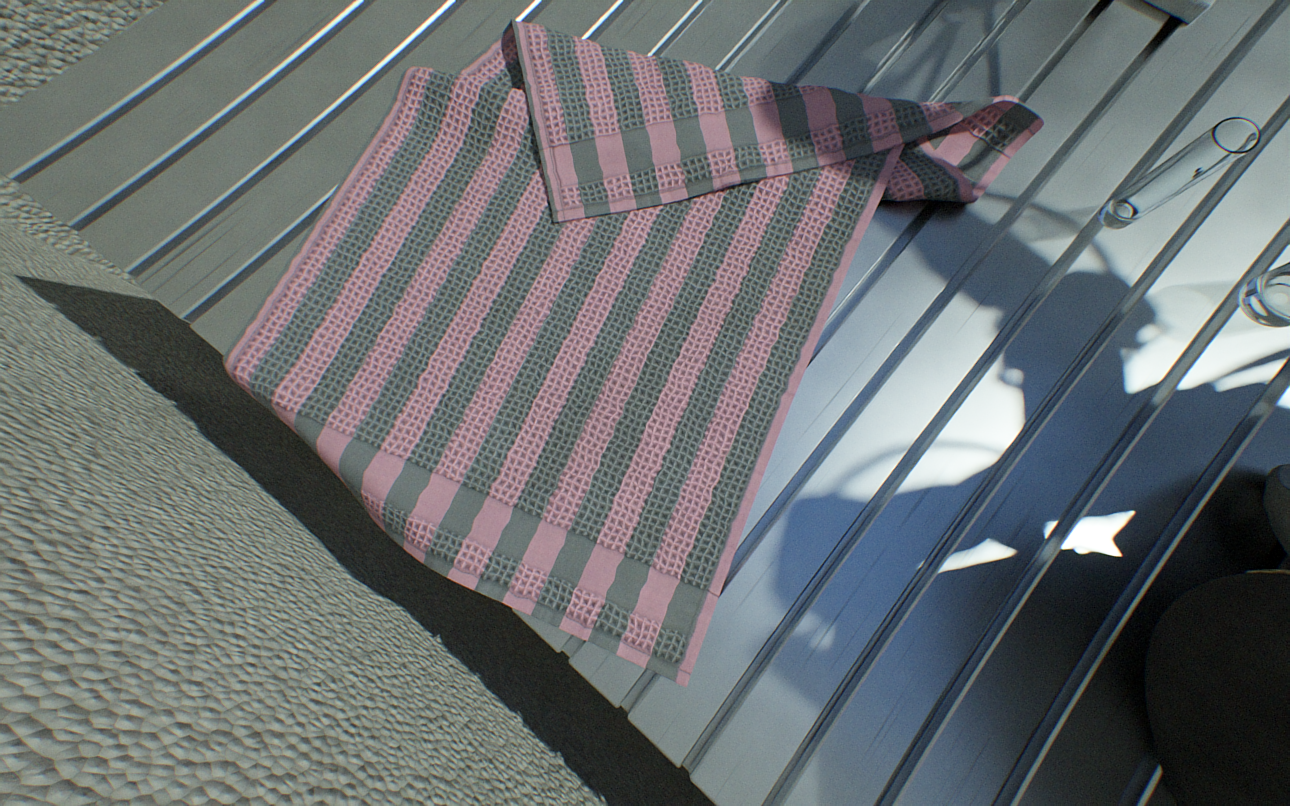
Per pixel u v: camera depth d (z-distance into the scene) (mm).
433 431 361
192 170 403
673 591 341
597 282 389
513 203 401
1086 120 441
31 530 283
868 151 400
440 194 401
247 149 408
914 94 431
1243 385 382
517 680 532
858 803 320
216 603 322
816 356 382
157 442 443
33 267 608
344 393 366
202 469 453
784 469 363
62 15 612
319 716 301
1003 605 358
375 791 285
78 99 412
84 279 686
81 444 374
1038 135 424
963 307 392
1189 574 354
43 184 397
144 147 406
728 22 444
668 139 399
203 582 331
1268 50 440
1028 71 436
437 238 394
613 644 333
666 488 356
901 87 433
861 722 330
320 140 412
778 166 399
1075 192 414
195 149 407
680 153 399
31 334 467
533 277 388
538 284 387
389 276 386
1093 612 347
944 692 346
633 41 438
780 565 349
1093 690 337
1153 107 430
